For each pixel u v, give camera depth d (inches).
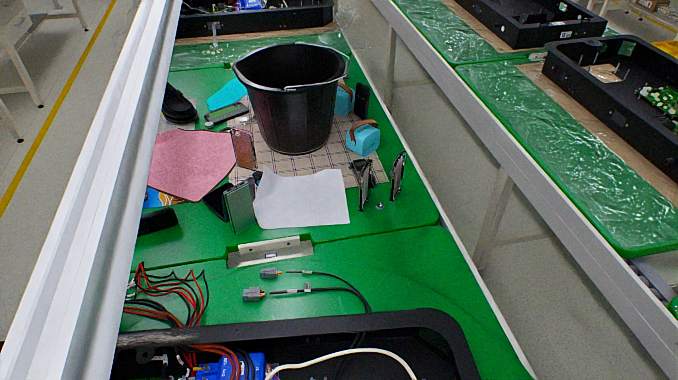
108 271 8.16
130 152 10.28
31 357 6.50
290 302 37.39
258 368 30.66
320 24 87.65
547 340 70.43
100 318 7.54
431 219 47.10
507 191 65.46
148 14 17.27
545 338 70.70
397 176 48.45
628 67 73.60
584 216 47.83
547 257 83.36
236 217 44.19
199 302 37.44
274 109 50.04
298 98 48.71
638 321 41.58
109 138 10.89
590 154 55.70
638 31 166.10
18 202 95.87
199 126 61.11
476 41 82.60
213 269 42.17
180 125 61.31
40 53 154.25
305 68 57.99
